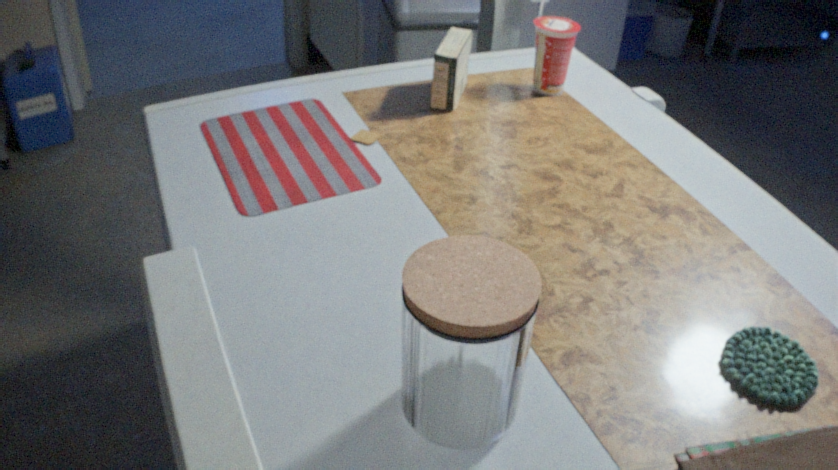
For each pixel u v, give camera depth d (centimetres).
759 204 89.2
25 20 236.9
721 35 360.5
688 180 91.5
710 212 86.1
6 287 189.2
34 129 240.0
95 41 328.6
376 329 65.8
